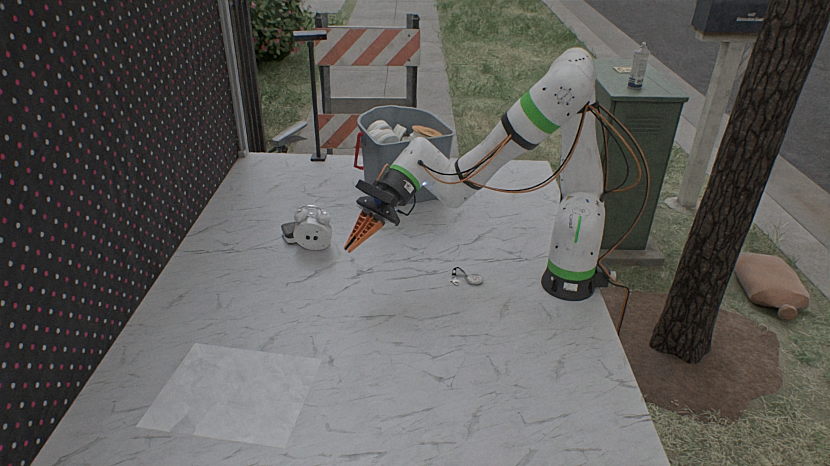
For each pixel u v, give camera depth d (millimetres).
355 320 1617
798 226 3595
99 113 1426
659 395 2403
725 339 2695
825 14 1851
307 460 1235
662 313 2598
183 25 1900
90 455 1237
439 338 1562
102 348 1470
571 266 1664
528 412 1357
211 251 1888
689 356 2548
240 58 3481
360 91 5536
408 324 1607
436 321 1621
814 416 2344
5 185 1116
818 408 2380
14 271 1147
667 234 3490
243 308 1650
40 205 1218
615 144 2925
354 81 5788
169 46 1801
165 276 1770
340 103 3827
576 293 1702
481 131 4785
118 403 1355
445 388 1413
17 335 1162
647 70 3152
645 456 1263
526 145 1548
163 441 1269
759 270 3001
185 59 1921
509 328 1603
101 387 1395
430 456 1250
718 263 2345
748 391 2436
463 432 1304
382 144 1985
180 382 1412
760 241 3407
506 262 1872
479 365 1481
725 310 2895
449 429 1310
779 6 1884
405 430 1305
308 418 1328
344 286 1746
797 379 2512
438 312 1654
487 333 1583
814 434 2269
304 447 1262
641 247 3237
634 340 2674
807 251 3349
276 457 1240
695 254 2363
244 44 3559
